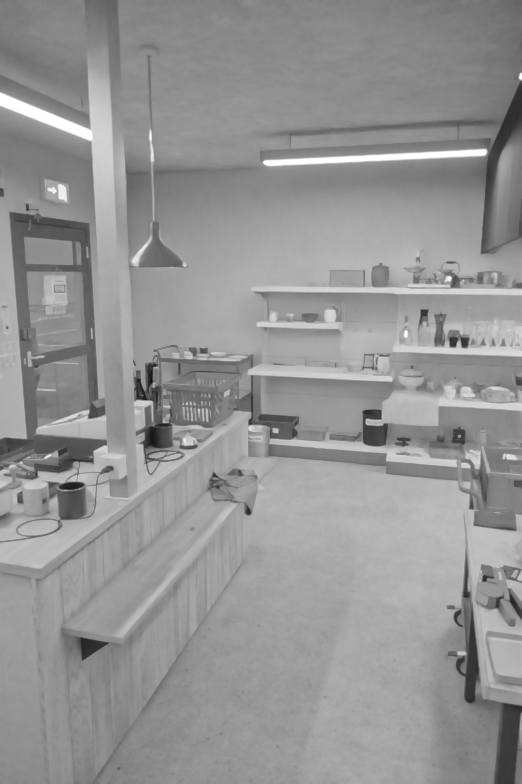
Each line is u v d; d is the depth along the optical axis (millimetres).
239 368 6293
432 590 3363
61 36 2618
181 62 2930
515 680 1377
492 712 2433
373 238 5677
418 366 5738
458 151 4072
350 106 3689
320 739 2288
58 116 3191
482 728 2348
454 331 5588
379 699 2503
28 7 2336
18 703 1813
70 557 1841
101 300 2049
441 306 5577
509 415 5598
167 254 2864
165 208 6180
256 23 2472
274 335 6067
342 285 5469
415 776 2123
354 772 2139
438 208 5473
